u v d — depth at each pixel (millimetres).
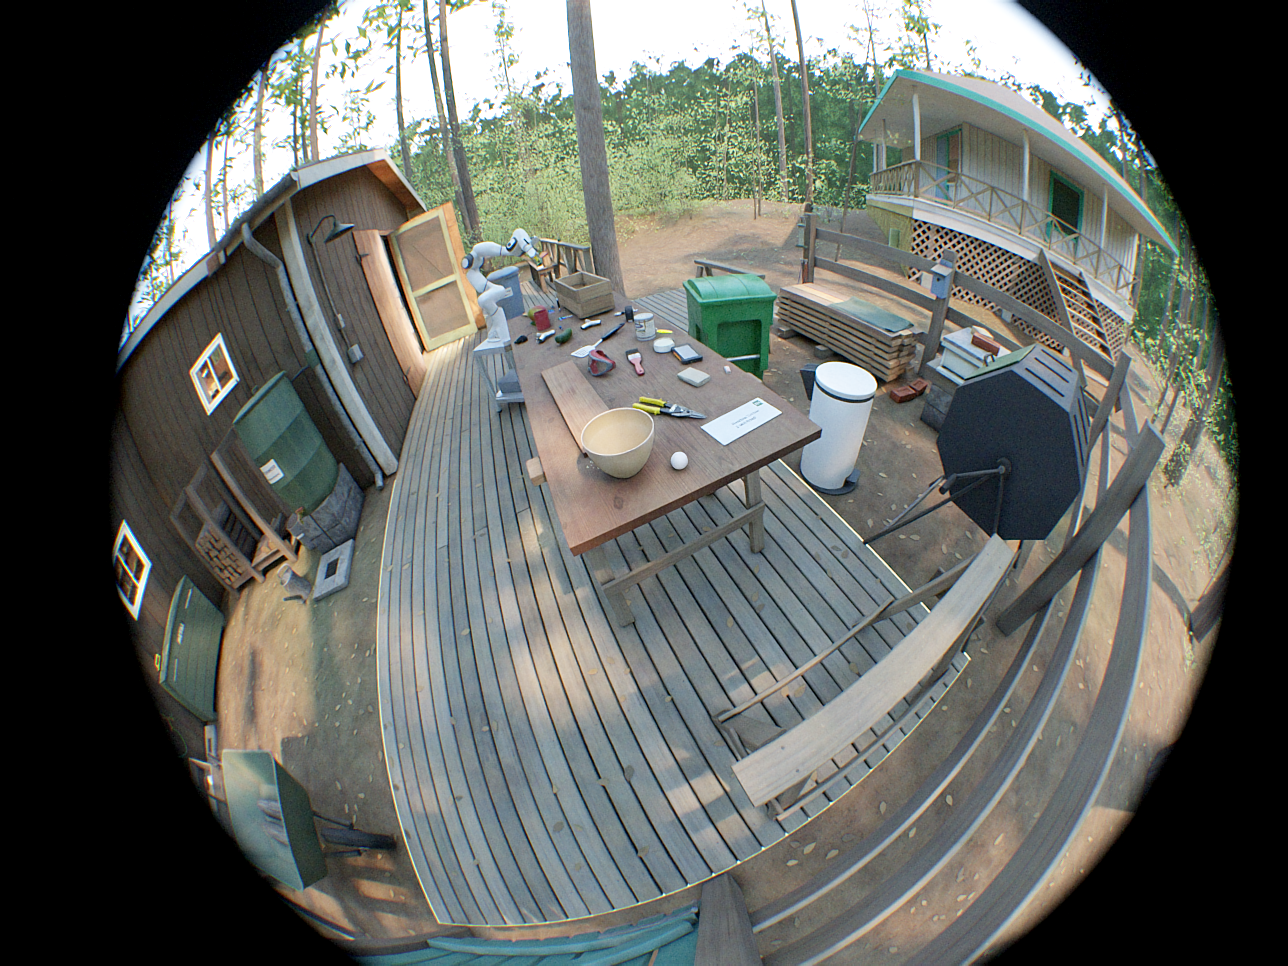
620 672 1252
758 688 1154
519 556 1691
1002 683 709
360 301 2113
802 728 474
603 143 2874
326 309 1513
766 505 1789
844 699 496
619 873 674
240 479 1358
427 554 1730
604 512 822
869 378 1466
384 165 2228
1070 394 568
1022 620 926
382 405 2357
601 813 849
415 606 1481
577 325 1777
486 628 1407
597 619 1425
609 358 1377
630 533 1743
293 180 579
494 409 2795
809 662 962
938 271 1893
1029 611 888
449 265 3852
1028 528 725
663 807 864
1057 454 579
